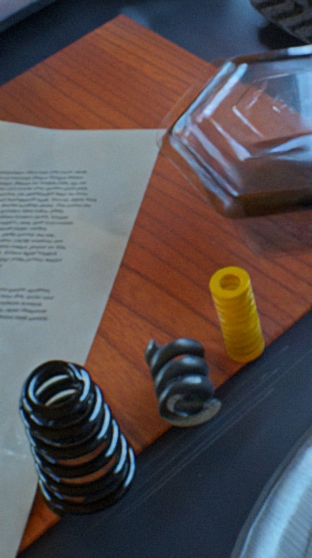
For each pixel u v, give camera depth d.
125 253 0.608
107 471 0.478
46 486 0.475
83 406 0.449
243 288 0.507
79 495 0.471
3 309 0.589
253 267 0.585
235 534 0.470
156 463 0.504
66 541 0.480
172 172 0.655
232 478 0.491
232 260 0.591
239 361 0.538
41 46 0.791
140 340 0.558
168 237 0.613
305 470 0.485
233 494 0.485
